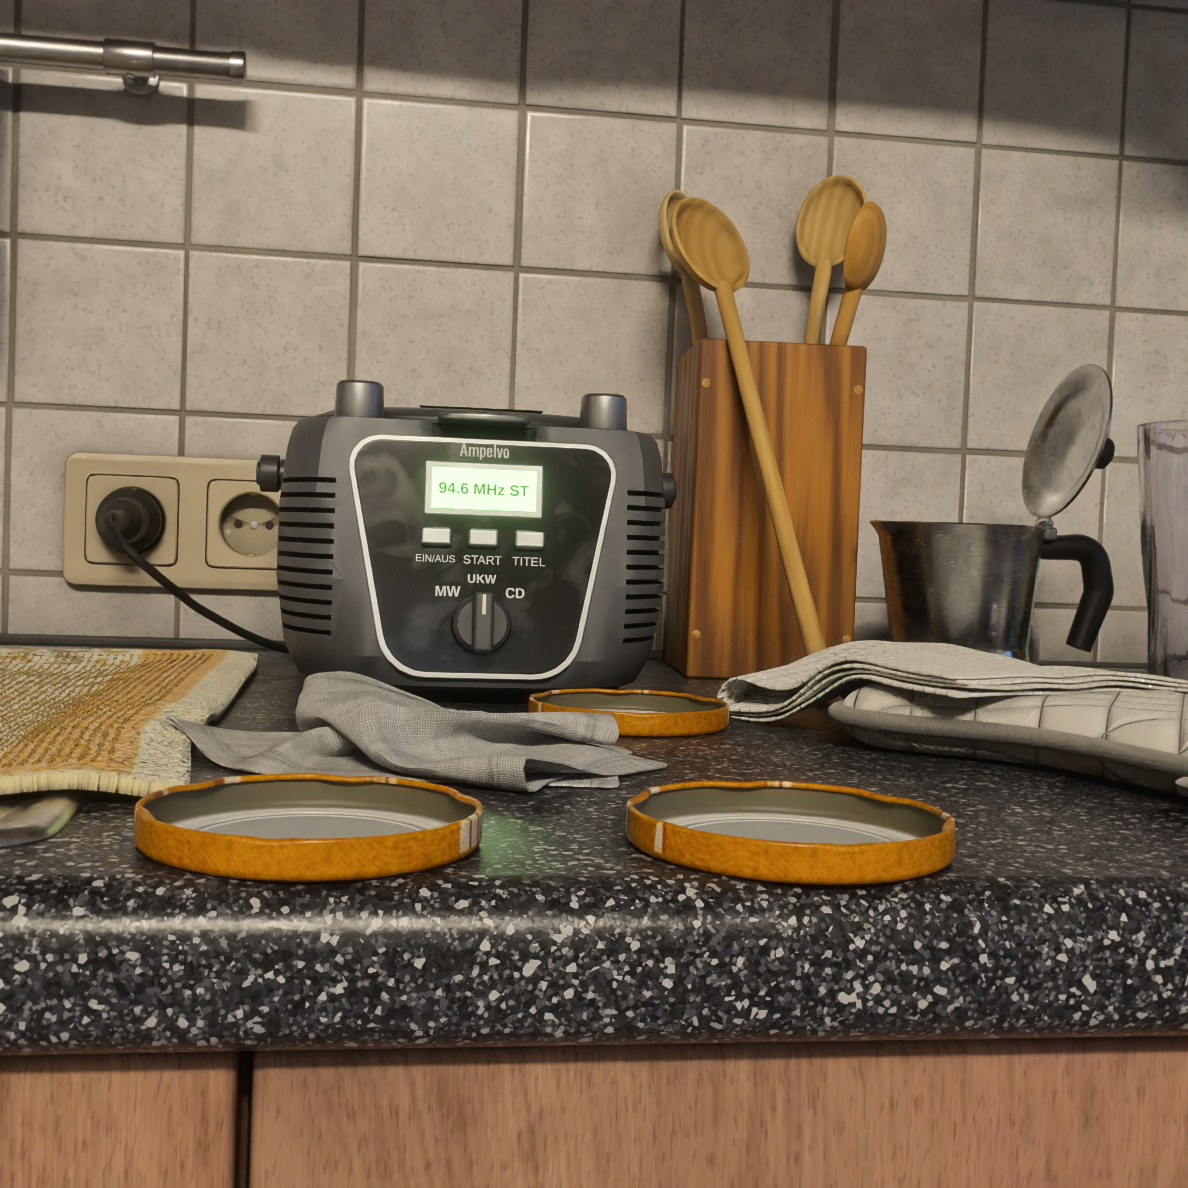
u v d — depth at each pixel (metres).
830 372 0.802
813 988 0.327
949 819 0.365
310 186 0.878
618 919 0.321
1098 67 0.952
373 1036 0.315
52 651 0.743
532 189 0.899
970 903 0.336
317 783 0.397
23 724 0.524
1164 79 0.959
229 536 0.885
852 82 0.927
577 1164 0.340
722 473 0.799
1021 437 0.955
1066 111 0.950
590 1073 0.340
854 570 0.808
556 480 0.645
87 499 0.855
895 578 0.769
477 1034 0.318
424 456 0.637
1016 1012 0.336
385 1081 0.332
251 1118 0.331
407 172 0.886
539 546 0.637
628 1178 0.342
